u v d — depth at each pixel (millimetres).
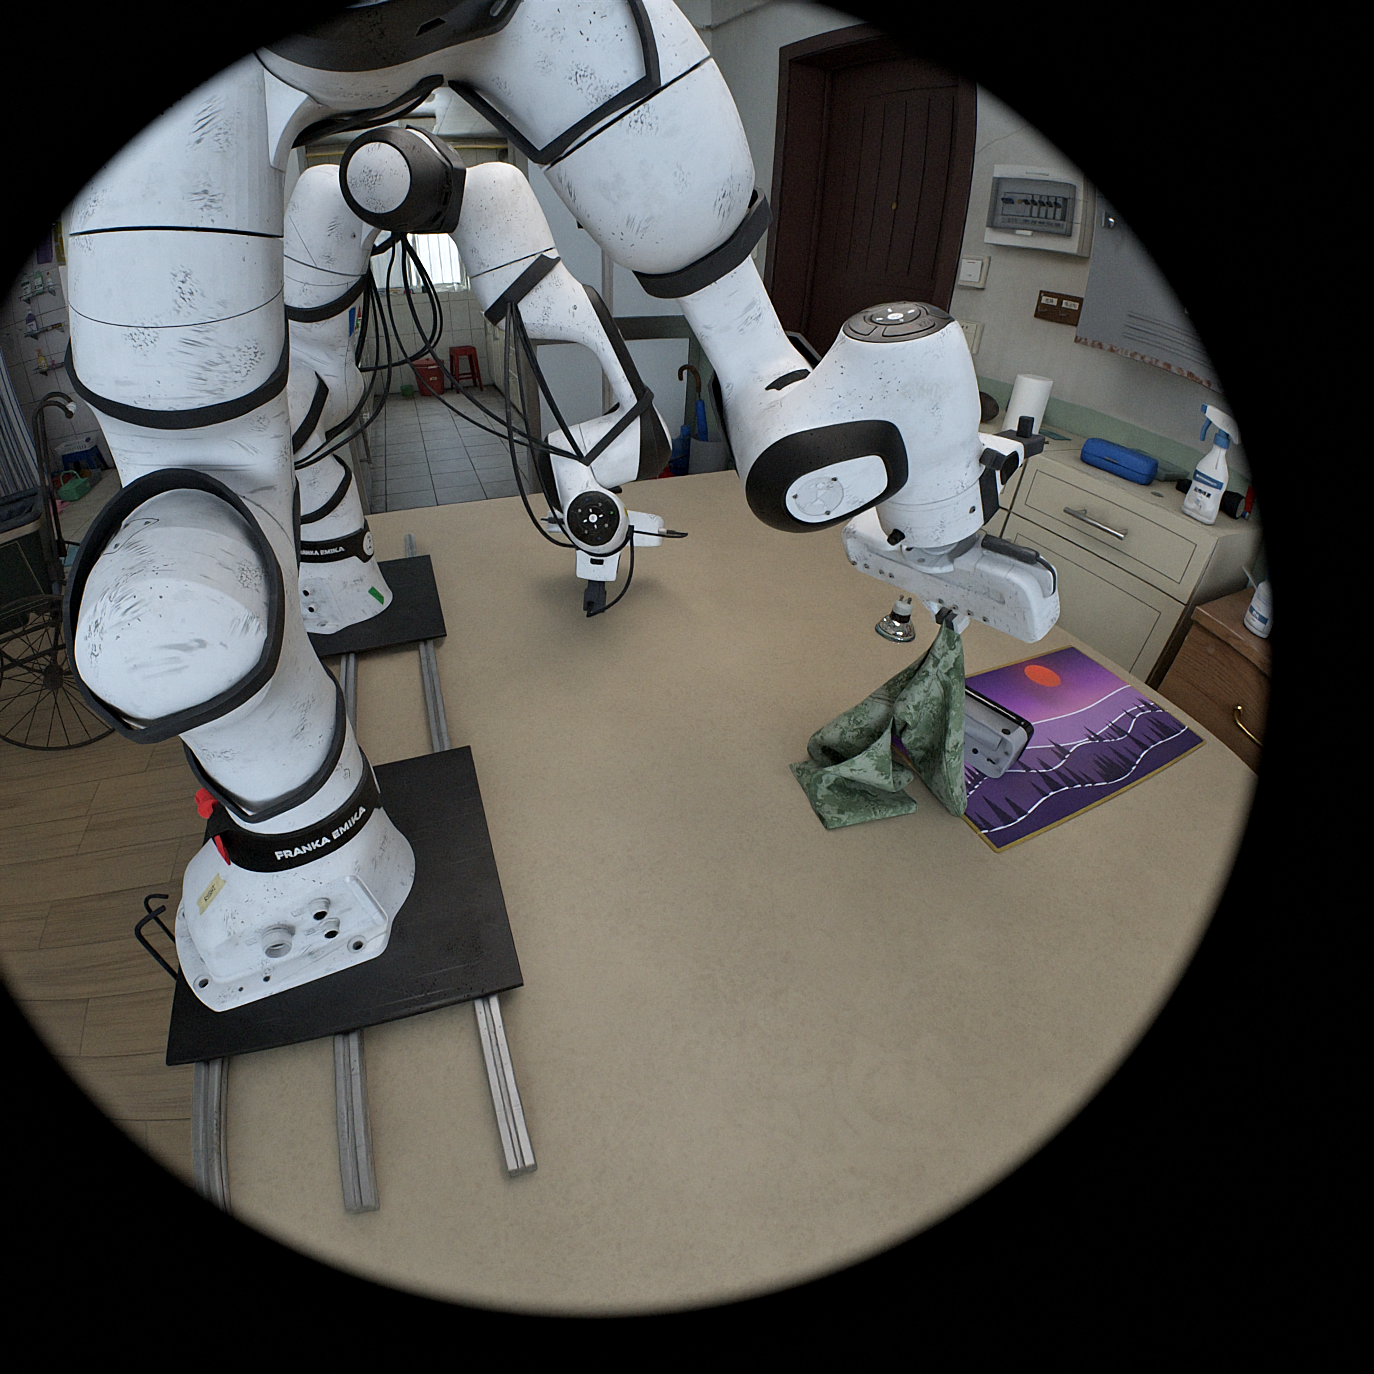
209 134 212
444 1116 402
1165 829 584
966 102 1303
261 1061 428
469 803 624
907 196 1843
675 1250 327
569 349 2944
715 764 701
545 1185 365
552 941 523
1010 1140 358
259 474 352
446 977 469
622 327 2944
